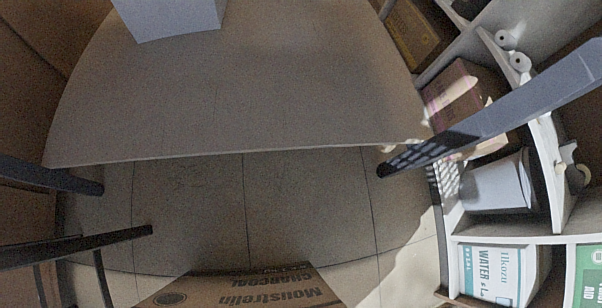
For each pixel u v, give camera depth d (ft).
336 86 1.298
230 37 1.330
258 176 1.814
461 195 1.658
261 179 1.810
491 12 0.811
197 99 1.131
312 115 1.199
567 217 0.552
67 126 0.920
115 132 0.984
